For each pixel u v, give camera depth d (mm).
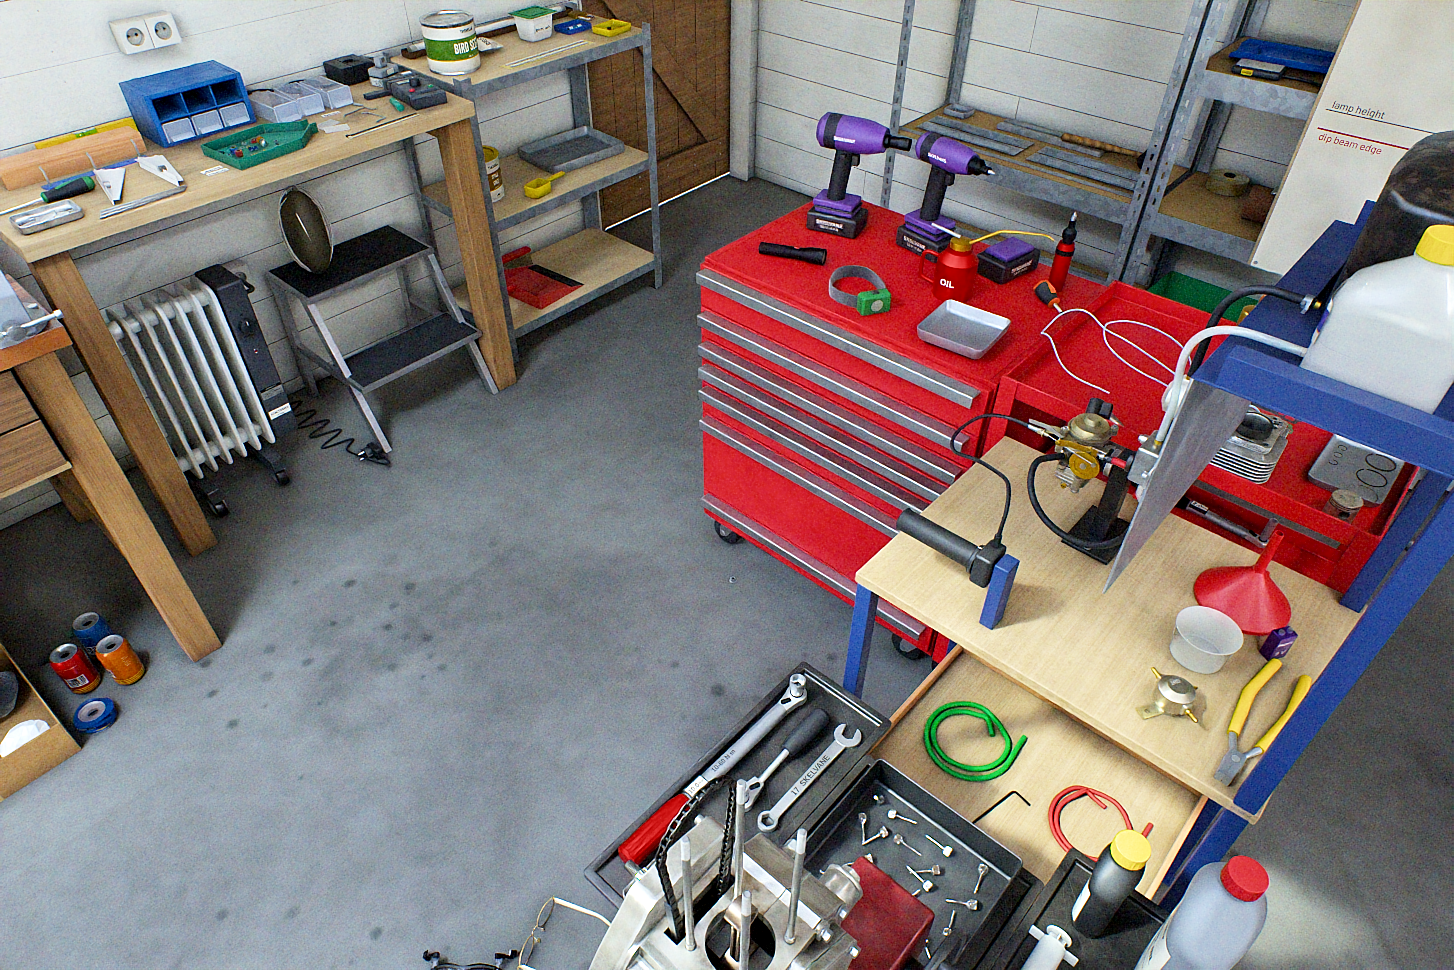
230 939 1701
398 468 2701
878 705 2079
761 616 2275
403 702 2089
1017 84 3193
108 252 2395
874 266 1875
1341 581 1295
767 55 3850
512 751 1994
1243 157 2830
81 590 2347
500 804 1901
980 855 1206
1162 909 1150
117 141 2128
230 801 1908
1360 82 2200
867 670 2152
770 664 2166
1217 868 983
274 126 2253
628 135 3685
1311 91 2307
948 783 1608
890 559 1315
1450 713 2059
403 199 2958
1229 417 1123
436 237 3114
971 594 1265
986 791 1596
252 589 2348
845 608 2294
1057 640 1205
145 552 1956
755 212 3961
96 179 2063
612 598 2321
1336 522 1261
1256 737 1095
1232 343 859
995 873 1190
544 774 1952
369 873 1793
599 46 2782
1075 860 1204
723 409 2050
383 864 1807
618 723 2046
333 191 2772
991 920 1149
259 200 2621
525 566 2405
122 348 2527
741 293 1821
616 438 2803
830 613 2282
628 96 3594
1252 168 2828
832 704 1389
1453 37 2048
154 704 2088
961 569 1300
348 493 2620
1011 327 1701
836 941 693
